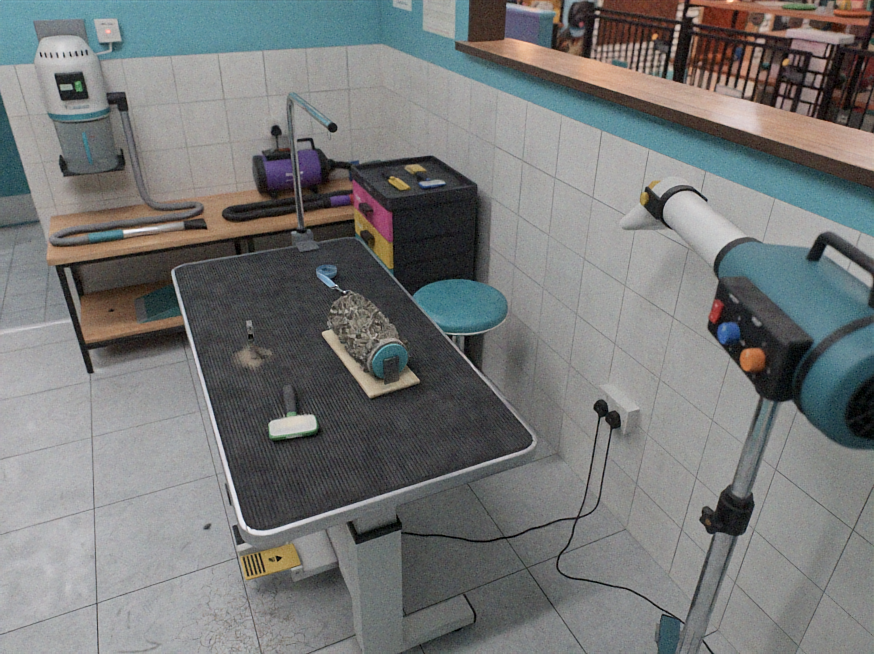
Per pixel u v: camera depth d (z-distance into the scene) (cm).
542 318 240.2
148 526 218.1
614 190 189.6
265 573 184.6
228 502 227.4
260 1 295.6
